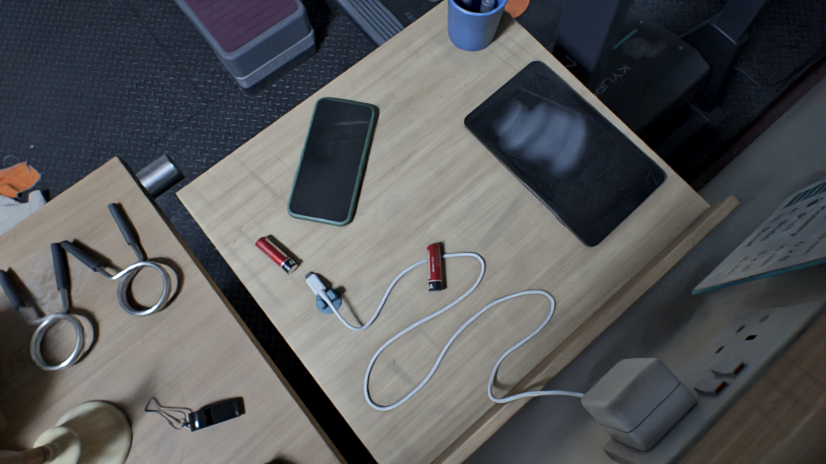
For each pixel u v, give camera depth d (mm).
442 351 510
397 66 603
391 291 530
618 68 1349
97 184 586
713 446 234
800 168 669
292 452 507
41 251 564
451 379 506
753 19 1207
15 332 540
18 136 1547
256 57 1449
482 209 554
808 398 213
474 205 555
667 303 586
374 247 543
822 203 365
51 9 1672
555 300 526
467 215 552
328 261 539
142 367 530
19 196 1495
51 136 1547
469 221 550
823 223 330
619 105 1303
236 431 512
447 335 517
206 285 553
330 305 506
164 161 819
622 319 688
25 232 570
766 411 227
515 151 562
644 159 559
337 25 1649
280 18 1422
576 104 578
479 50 608
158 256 562
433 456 487
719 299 464
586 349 694
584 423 449
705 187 1247
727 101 1566
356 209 555
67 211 577
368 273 535
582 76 729
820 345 240
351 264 538
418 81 597
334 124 571
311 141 566
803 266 299
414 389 501
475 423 485
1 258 562
